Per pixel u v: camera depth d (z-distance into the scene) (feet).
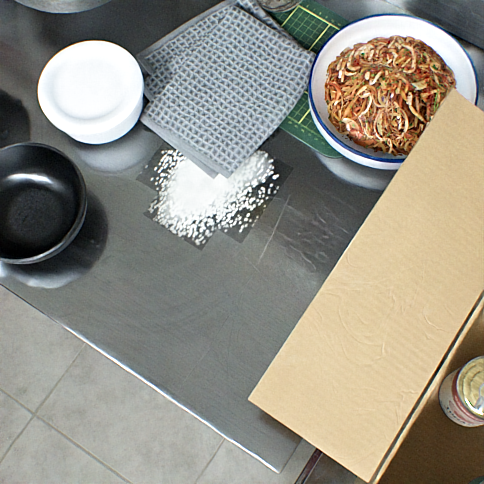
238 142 2.973
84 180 3.028
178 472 5.494
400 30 3.077
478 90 2.879
